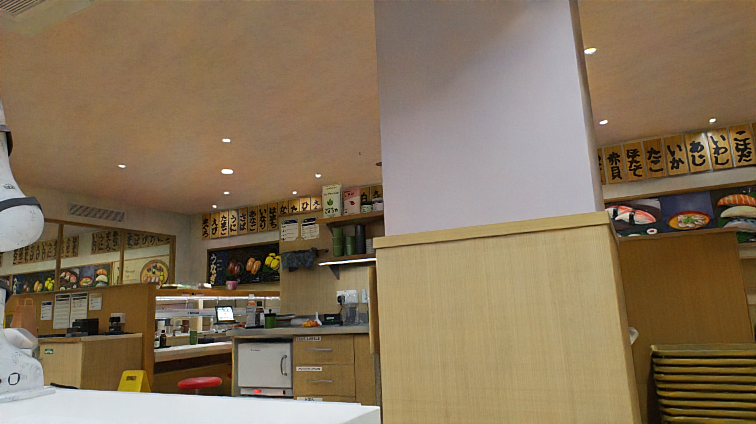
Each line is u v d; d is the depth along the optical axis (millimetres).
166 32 3300
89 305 4613
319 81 4099
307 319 3323
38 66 3658
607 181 6046
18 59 3549
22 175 6279
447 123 1878
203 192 7545
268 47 3543
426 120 1919
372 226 3380
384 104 2013
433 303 1768
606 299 1524
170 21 3180
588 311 1541
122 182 6802
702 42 3753
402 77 1994
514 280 1654
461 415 1667
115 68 3738
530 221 1653
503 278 1671
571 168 1654
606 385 1490
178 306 6458
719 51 3904
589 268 1558
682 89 4589
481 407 1642
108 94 4158
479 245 1724
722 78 4395
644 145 5904
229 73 3895
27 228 967
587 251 1567
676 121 5421
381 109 2016
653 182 5822
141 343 4226
